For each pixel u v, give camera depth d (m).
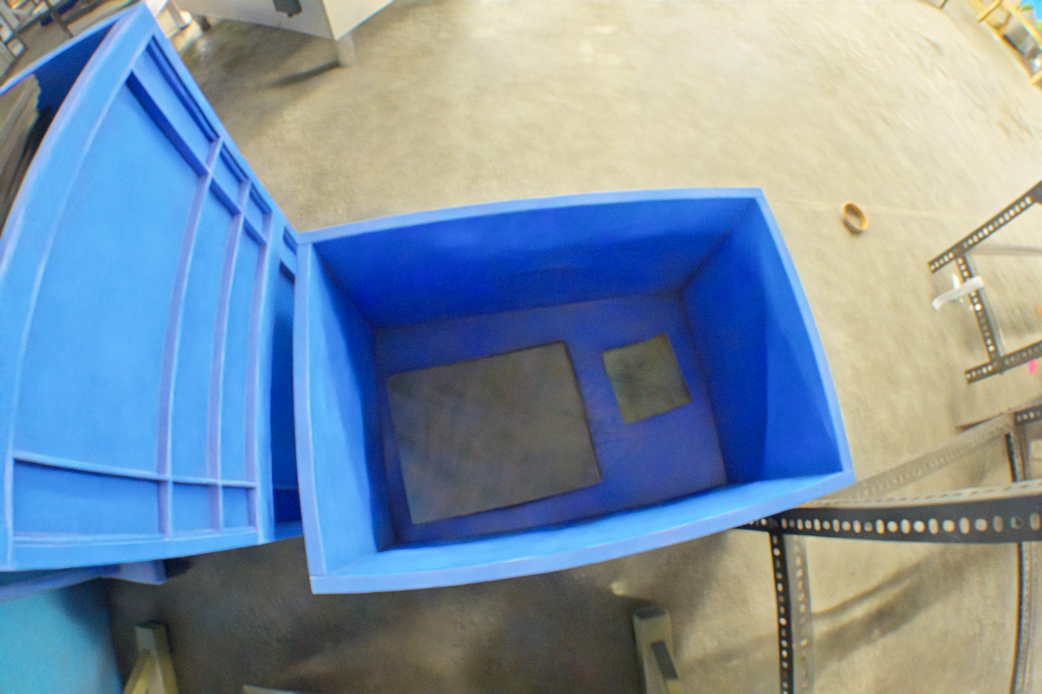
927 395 0.770
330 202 0.876
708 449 0.719
